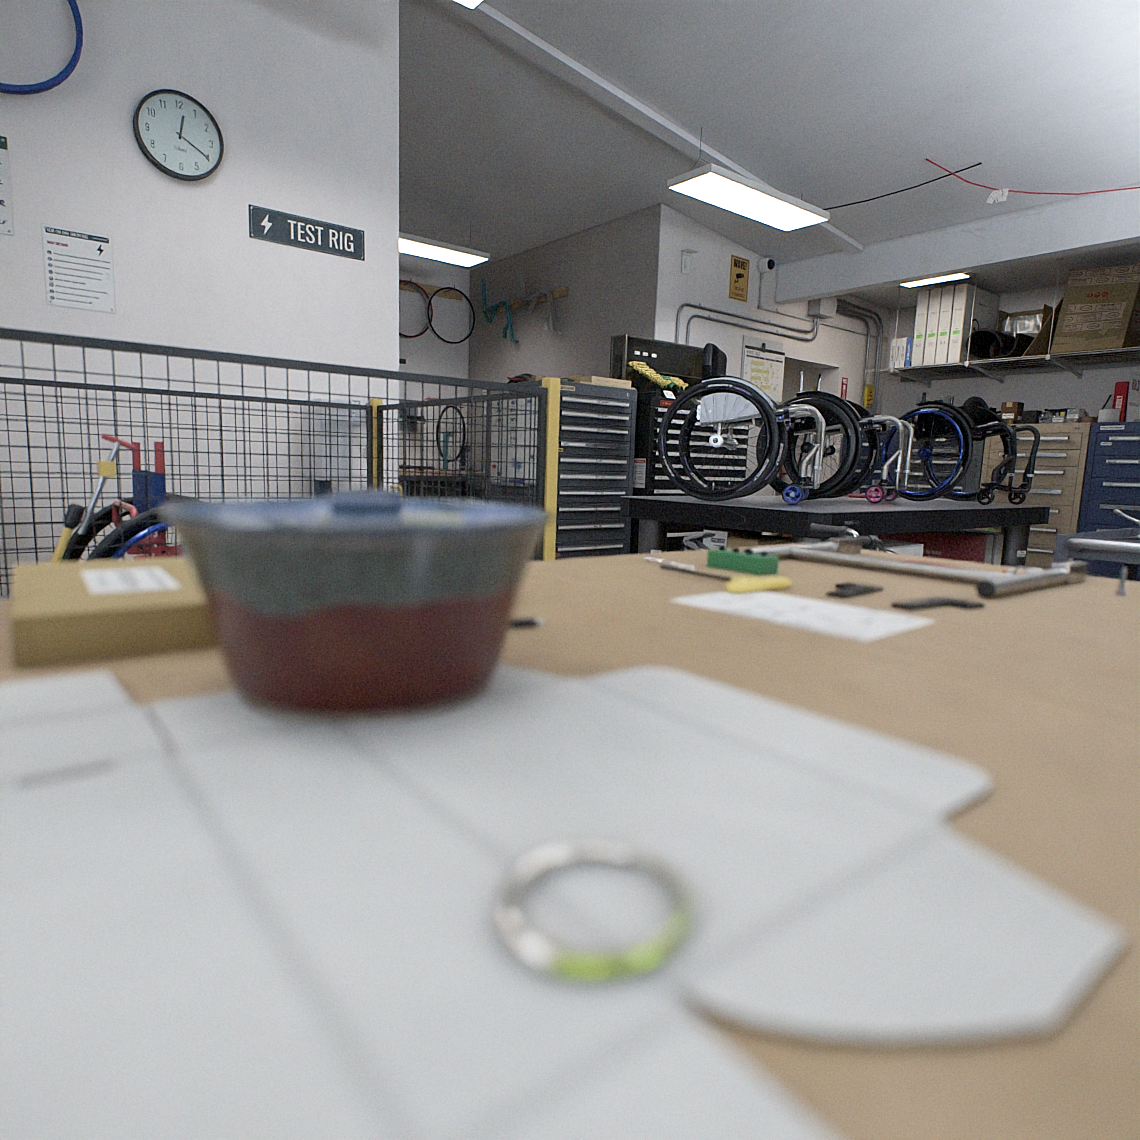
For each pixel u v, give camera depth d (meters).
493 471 5.106
